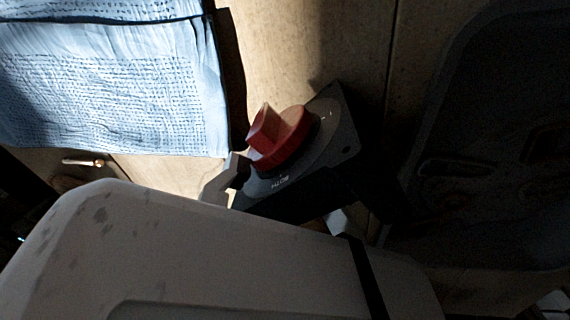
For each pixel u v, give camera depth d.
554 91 0.153
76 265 0.058
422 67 0.156
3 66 0.186
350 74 0.165
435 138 0.187
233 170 0.123
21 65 0.183
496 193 0.218
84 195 0.070
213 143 0.205
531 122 0.168
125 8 0.151
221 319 0.071
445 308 0.424
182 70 0.169
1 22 0.163
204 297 0.070
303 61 0.163
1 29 0.163
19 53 0.175
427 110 0.142
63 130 0.222
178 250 0.075
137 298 0.062
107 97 0.194
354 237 0.127
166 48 0.158
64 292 0.054
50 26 0.156
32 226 1.234
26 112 0.216
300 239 0.104
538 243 0.253
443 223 0.244
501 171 0.201
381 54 0.154
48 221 0.061
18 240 1.245
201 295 0.070
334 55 0.158
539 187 0.207
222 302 0.072
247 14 0.148
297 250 0.100
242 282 0.079
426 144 0.192
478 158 0.195
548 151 0.182
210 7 0.148
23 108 0.212
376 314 0.091
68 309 0.053
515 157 0.190
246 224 0.094
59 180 0.276
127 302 0.062
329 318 0.090
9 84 0.197
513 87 0.154
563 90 0.152
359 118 0.140
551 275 0.307
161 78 0.175
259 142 0.128
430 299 0.126
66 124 0.219
